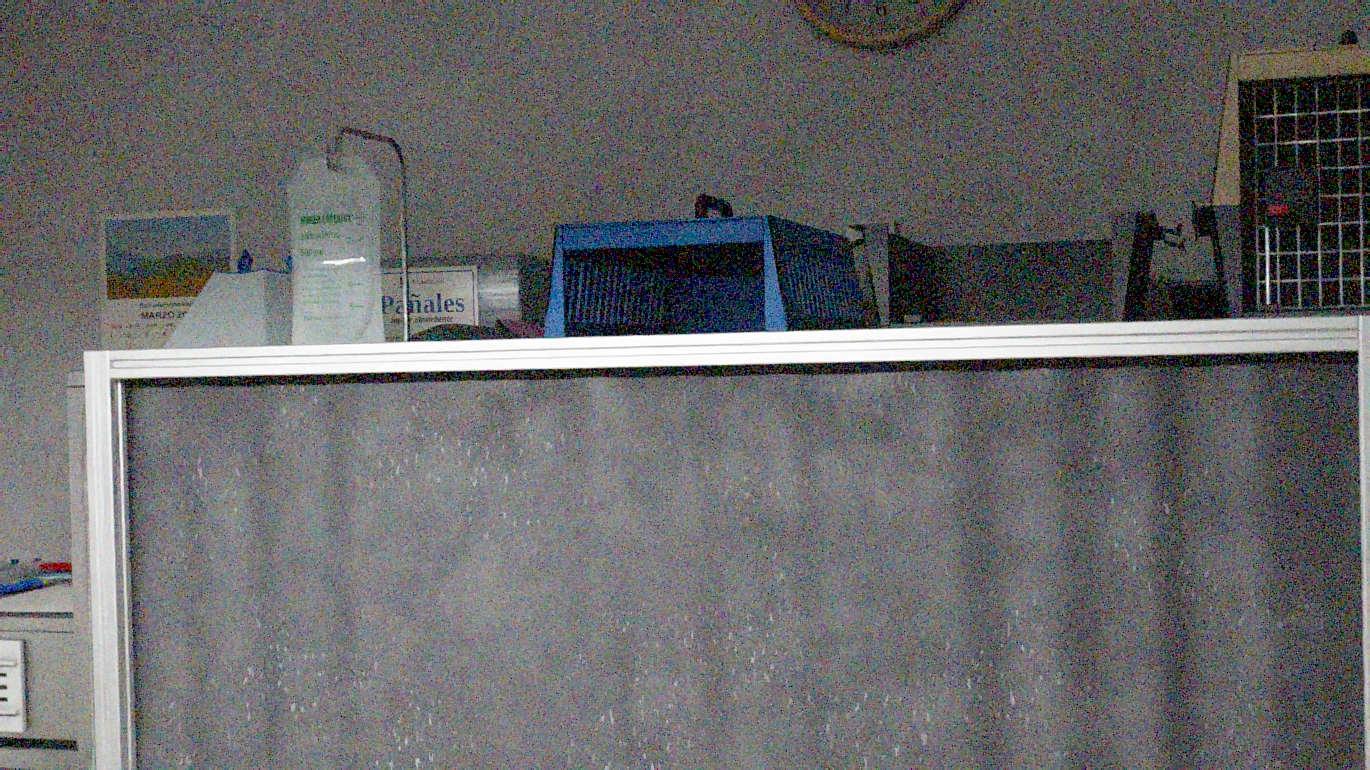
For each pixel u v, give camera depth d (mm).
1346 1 2421
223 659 1865
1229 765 1566
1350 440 1533
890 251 2111
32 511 3026
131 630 1881
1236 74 1813
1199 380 1567
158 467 1886
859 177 2614
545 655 1758
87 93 2978
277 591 1845
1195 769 1576
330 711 1838
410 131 2814
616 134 2718
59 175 2996
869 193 2611
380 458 1807
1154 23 2492
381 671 1811
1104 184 2516
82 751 2192
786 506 1678
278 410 1840
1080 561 1600
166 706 1891
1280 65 1801
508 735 1770
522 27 2757
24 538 3032
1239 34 2461
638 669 1730
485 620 1774
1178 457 1573
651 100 2701
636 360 1677
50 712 2320
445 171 2799
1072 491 1600
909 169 2593
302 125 2867
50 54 2996
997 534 1627
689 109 2685
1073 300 2358
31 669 2327
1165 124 2491
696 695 1707
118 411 1871
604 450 1729
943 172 2579
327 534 1833
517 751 1767
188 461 1876
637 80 2707
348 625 1822
